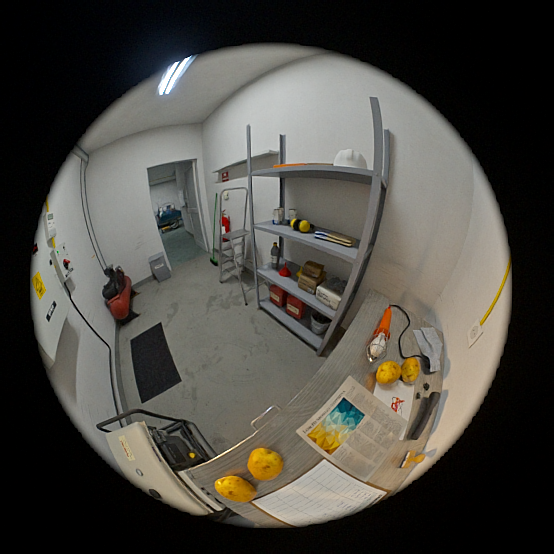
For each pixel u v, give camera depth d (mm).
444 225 359
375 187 391
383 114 232
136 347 1115
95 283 949
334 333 1254
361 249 570
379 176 353
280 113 657
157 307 1663
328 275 1214
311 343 1195
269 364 1152
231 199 1764
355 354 377
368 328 451
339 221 920
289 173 734
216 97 666
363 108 285
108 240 1287
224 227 1981
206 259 2773
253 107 724
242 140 1092
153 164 1275
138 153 948
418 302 664
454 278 366
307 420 243
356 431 192
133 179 1168
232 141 1186
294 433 218
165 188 6028
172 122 922
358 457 128
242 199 1598
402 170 417
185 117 936
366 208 728
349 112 372
